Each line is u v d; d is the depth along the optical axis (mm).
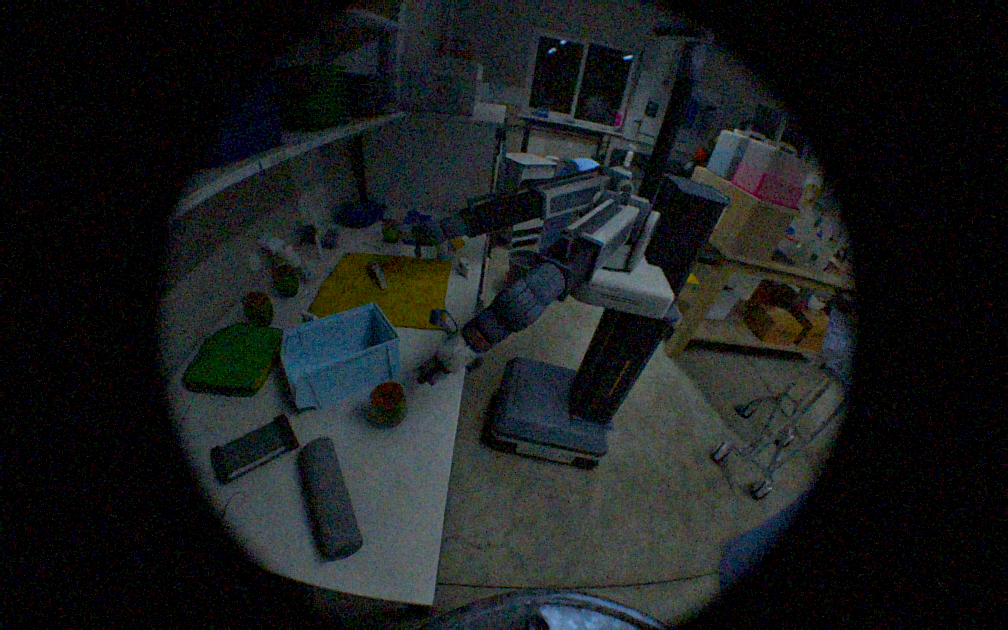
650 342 1081
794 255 1956
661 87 3057
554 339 2256
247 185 807
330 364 574
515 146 3537
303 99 685
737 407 1968
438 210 1616
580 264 537
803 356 2555
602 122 8565
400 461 576
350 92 956
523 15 2698
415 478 555
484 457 1498
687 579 1140
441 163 1466
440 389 720
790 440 1677
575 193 980
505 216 934
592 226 620
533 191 974
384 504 510
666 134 783
